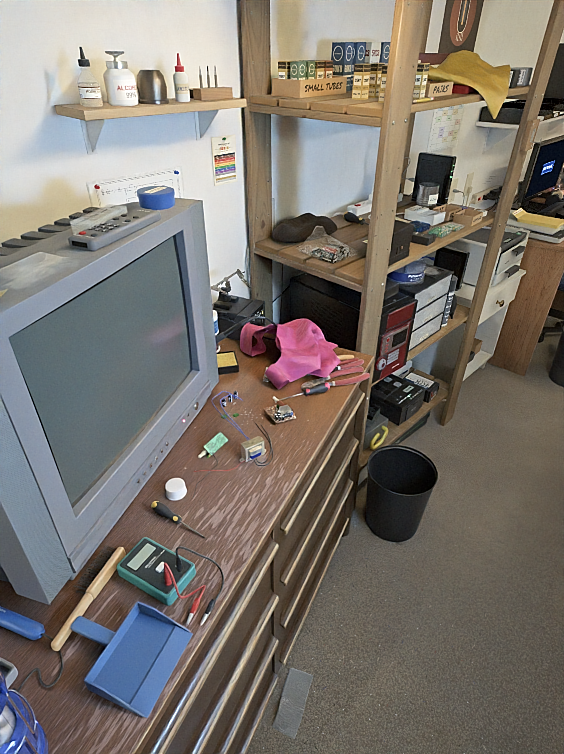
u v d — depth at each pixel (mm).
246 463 1021
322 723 1327
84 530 780
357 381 1264
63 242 756
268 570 1032
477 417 2411
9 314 561
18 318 575
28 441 626
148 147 1229
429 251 1527
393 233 1340
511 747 1293
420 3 1002
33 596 734
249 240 1606
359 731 1314
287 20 1377
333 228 1600
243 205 1527
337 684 1405
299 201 1704
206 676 783
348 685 1403
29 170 1059
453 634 1525
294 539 1171
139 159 1224
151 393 923
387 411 2064
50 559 715
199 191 1389
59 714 645
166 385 979
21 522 645
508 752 1284
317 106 1198
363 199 1972
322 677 1420
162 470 1004
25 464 632
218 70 1284
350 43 1403
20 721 559
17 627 719
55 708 651
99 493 800
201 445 1067
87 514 779
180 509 920
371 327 1414
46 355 647
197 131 1306
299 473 998
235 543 857
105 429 801
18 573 704
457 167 2430
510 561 1741
